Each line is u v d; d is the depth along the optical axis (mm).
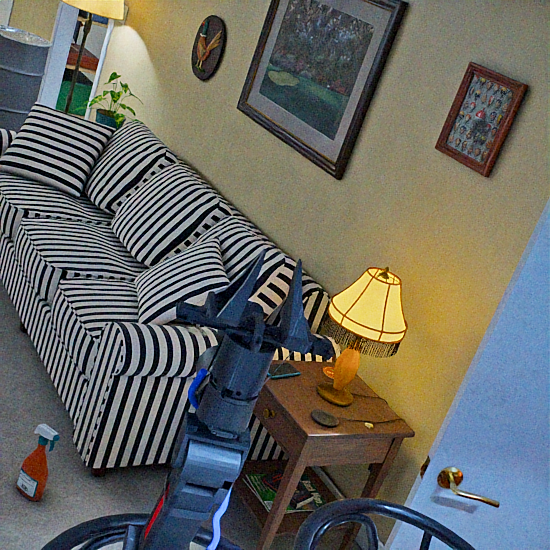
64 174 4327
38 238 3757
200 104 4633
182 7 4903
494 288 2850
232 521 3158
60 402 3493
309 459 2815
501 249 2839
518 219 2791
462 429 2021
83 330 3177
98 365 3001
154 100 5108
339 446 2857
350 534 3132
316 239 3680
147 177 4243
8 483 2938
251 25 4263
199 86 4658
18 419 3291
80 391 3204
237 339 897
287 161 3908
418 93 3228
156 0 5197
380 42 3394
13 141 4406
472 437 2029
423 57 3222
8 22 7705
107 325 2965
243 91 4217
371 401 3084
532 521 2123
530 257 1863
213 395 910
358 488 3329
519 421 2016
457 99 3016
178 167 4109
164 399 3061
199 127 4621
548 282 1886
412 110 3248
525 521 2123
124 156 4317
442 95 3123
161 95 5035
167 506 992
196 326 3383
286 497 2844
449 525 2122
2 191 4160
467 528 2127
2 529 2729
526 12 2832
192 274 3275
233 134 4322
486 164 2884
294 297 871
